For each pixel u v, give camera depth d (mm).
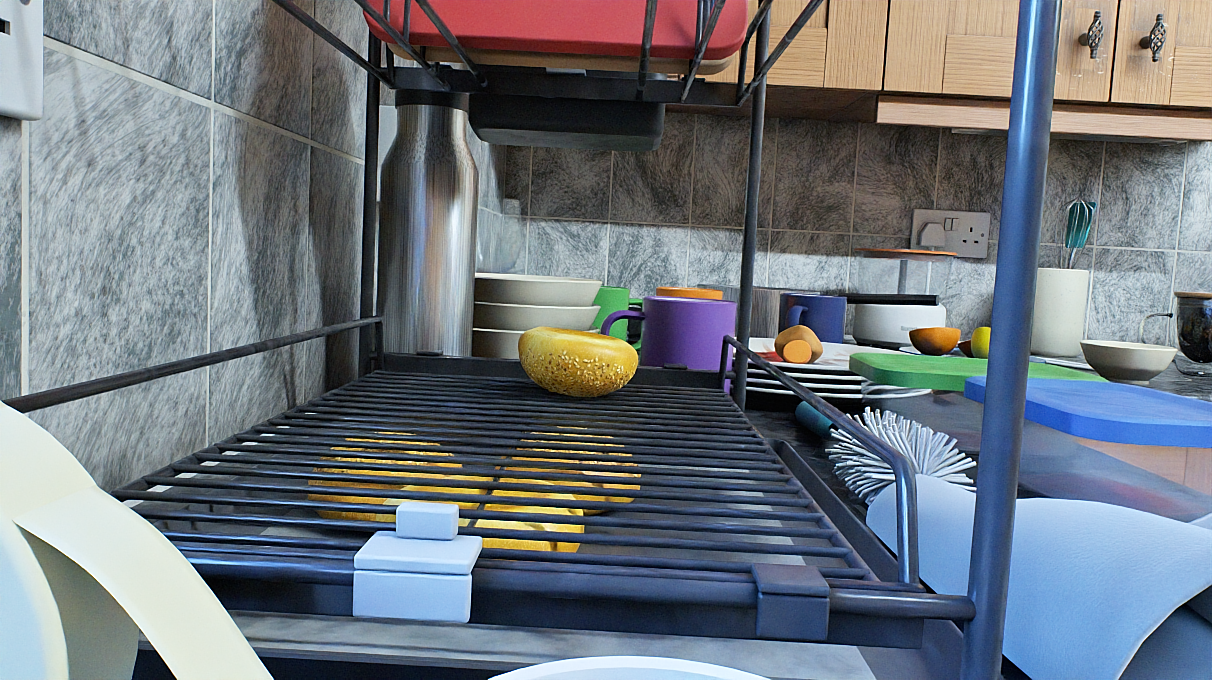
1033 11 188
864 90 1378
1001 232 195
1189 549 245
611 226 1692
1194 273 1684
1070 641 246
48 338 356
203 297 488
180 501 283
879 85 1371
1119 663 229
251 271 549
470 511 282
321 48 652
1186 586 232
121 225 404
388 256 673
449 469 336
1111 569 252
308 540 247
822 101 1484
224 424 522
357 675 240
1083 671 238
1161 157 1667
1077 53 1363
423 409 461
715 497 317
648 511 299
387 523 265
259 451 355
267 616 295
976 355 1259
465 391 533
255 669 146
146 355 431
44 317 353
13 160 330
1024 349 194
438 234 666
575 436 408
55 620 128
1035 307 1547
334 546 246
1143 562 248
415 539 208
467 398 498
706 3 430
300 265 633
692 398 550
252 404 562
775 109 1582
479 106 606
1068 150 1669
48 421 359
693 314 727
